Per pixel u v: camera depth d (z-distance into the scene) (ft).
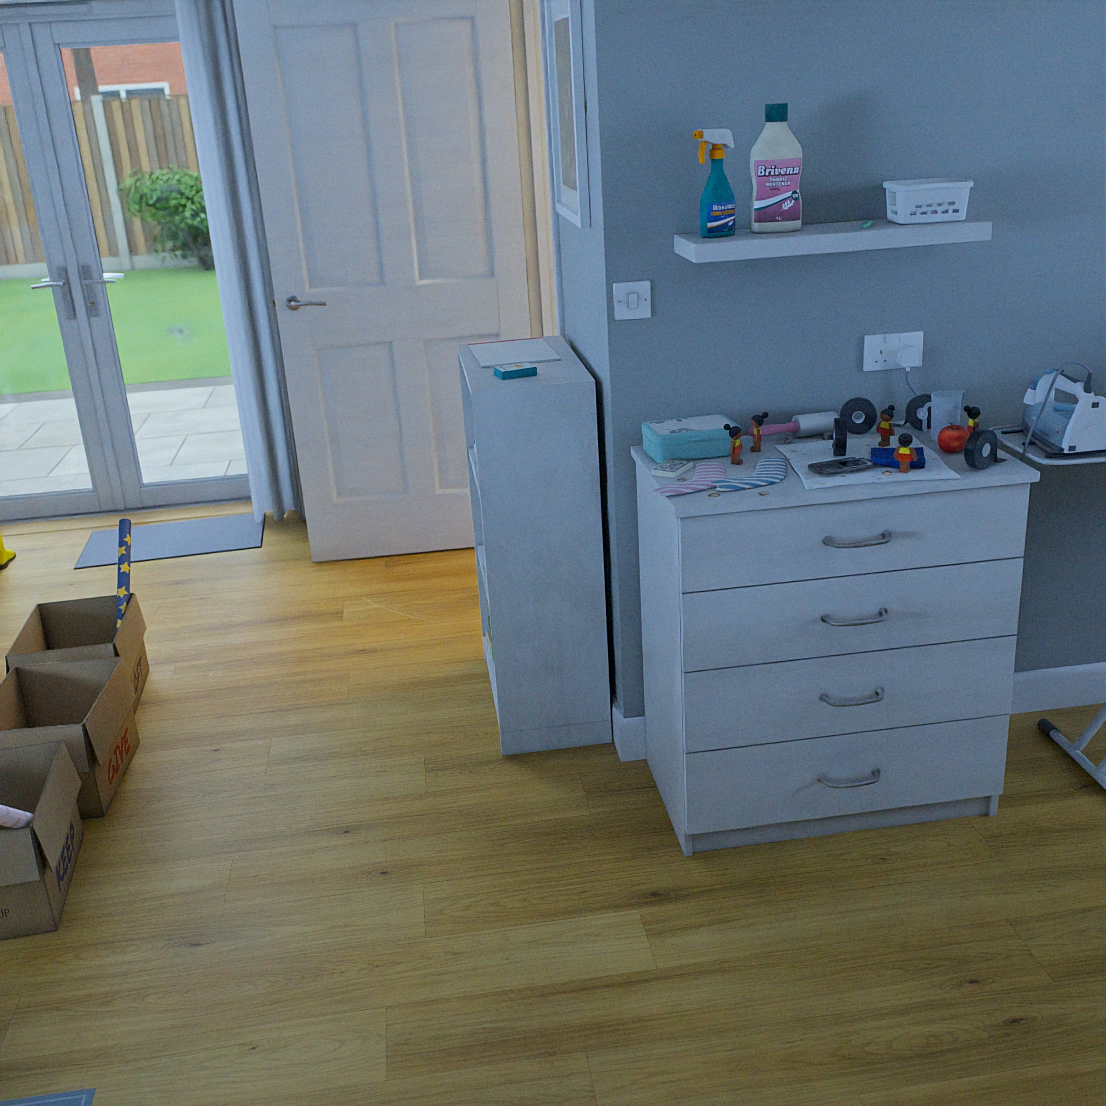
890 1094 6.904
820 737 8.845
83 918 8.840
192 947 8.464
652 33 8.450
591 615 10.294
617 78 8.524
